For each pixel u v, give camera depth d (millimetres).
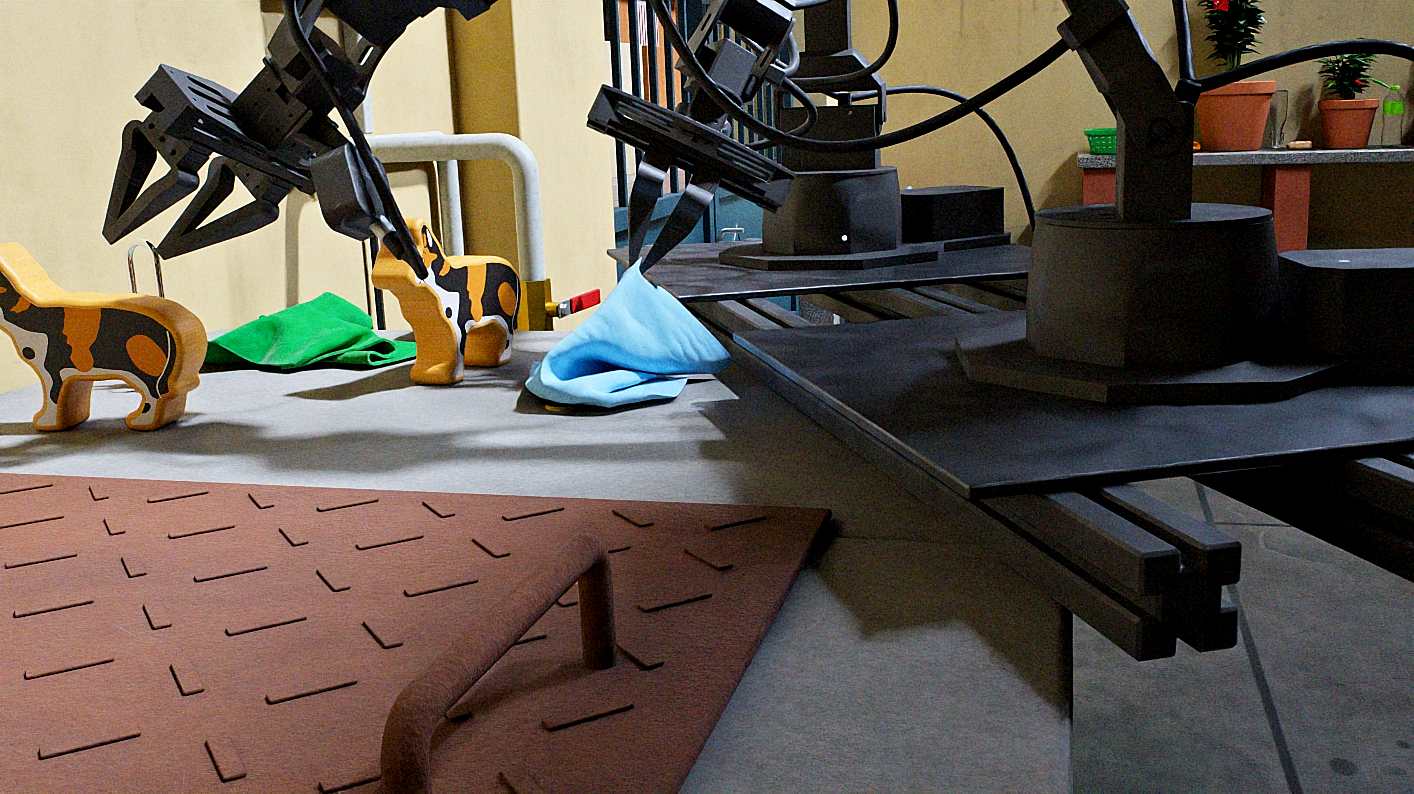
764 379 928
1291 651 1784
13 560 601
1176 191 672
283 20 792
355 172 774
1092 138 4644
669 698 436
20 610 533
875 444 710
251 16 1352
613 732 414
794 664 473
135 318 853
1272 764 1491
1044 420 613
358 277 1571
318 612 524
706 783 392
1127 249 668
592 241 2084
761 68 965
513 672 461
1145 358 674
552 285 1925
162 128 748
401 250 778
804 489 683
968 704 436
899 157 5078
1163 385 637
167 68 758
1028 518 534
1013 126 4943
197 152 777
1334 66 4399
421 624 508
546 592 402
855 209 1198
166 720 433
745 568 554
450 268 966
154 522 651
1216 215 687
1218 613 462
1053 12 4820
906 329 863
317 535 621
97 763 405
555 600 409
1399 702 1623
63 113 1098
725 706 435
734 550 577
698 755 403
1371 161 4315
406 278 922
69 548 615
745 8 940
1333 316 684
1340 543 559
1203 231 660
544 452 777
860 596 534
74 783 393
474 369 1034
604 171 2132
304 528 632
